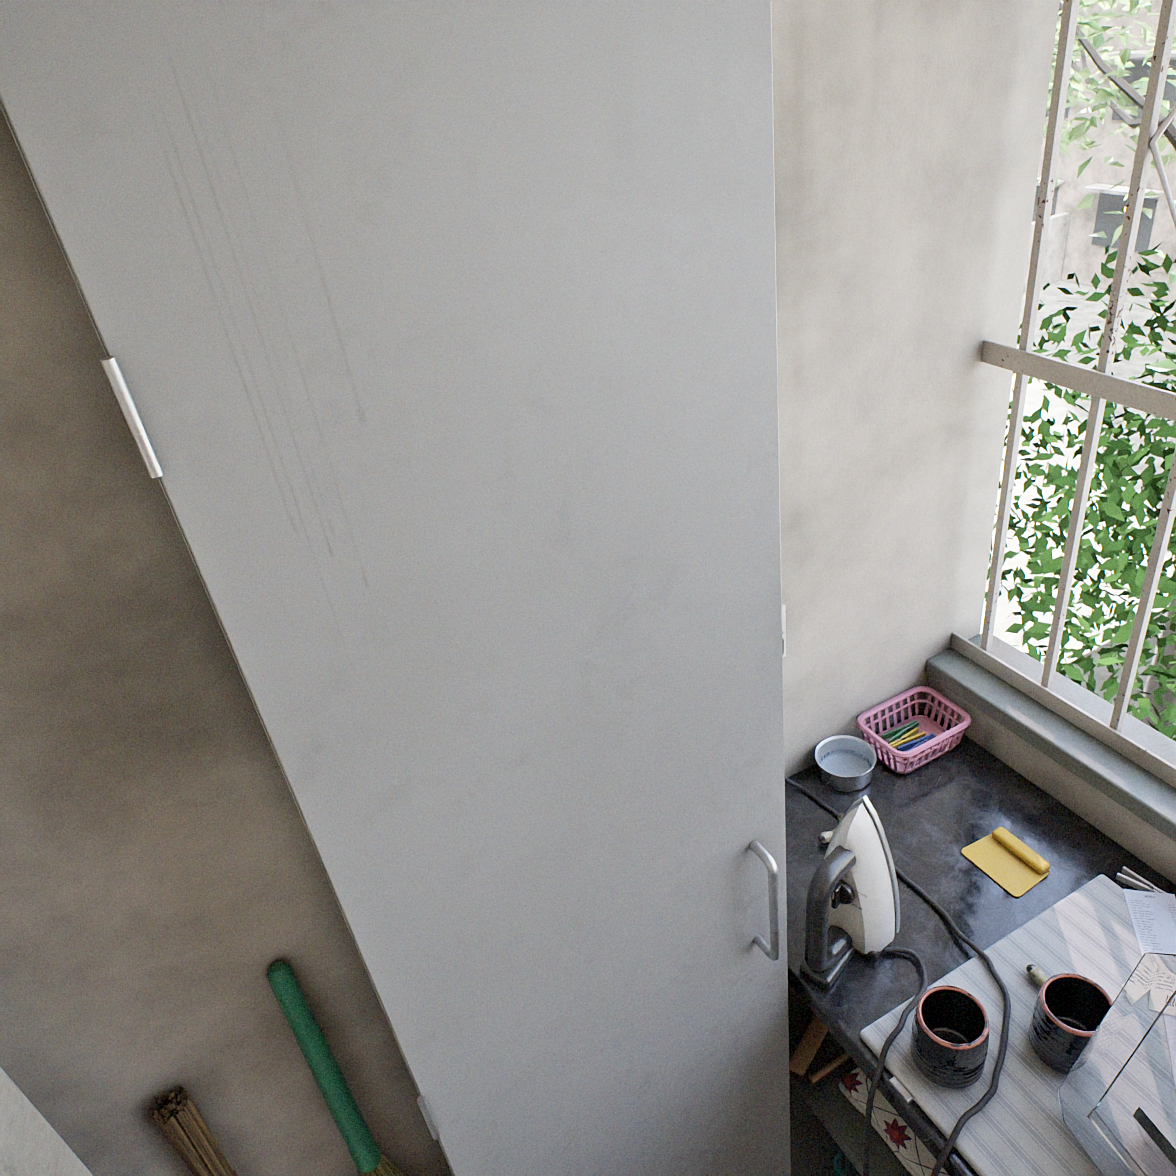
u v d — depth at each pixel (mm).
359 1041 1270
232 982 1118
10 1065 1021
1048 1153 962
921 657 1501
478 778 765
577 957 934
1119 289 1057
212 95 475
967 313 1211
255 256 517
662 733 848
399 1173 1335
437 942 828
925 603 1443
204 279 510
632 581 751
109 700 894
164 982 1071
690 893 978
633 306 642
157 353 515
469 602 685
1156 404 1061
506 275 590
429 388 598
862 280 1104
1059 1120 988
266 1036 1184
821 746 1465
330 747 683
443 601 674
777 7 906
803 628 1330
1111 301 1070
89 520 814
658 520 736
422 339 582
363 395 580
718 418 720
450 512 645
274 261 523
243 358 537
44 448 773
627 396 672
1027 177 1157
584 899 899
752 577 814
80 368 760
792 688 1378
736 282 673
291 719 657
